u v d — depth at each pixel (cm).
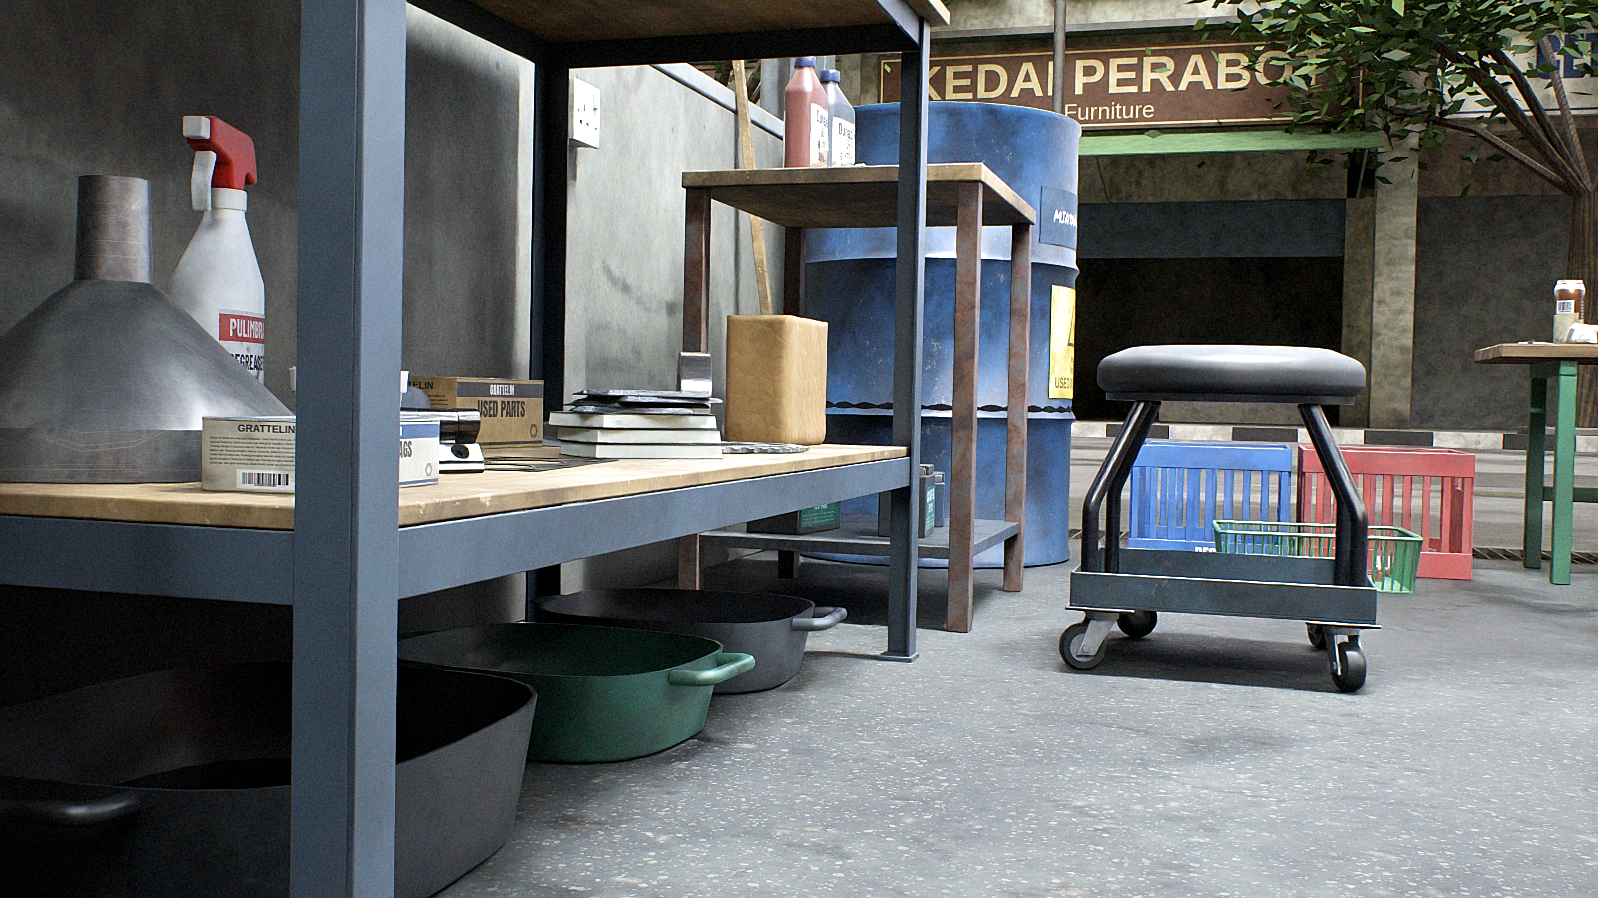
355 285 68.7
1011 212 236.1
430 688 116.6
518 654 154.1
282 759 117.7
